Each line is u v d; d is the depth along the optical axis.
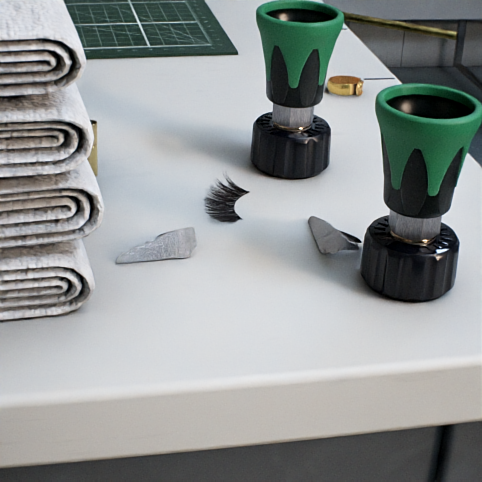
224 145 0.591
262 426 0.417
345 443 0.464
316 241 0.500
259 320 0.441
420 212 0.444
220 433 0.414
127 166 0.562
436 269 0.451
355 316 0.447
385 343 0.431
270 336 0.431
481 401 0.435
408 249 0.450
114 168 0.559
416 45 3.452
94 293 0.453
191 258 0.482
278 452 0.458
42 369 0.404
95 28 0.750
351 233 0.510
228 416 0.411
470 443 0.471
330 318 0.445
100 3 0.802
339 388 0.416
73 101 0.411
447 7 3.250
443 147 0.426
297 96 0.541
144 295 0.453
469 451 0.474
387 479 0.479
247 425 0.415
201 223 0.511
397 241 0.457
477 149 2.932
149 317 0.439
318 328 0.438
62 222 0.423
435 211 0.445
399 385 0.422
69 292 0.434
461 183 0.564
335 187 0.552
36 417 0.393
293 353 0.422
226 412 0.410
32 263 0.423
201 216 0.518
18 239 0.419
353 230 0.513
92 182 0.423
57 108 0.401
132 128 0.605
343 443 0.464
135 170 0.558
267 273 0.474
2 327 0.427
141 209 0.521
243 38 0.752
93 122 0.542
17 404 0.389
